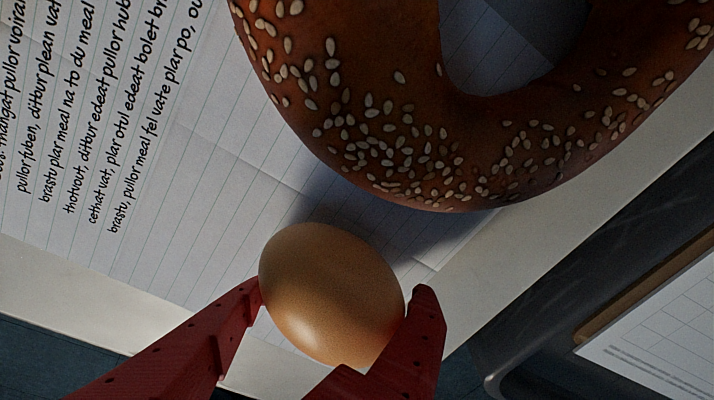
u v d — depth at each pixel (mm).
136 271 124
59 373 1551
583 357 212
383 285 88
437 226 115
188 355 69
